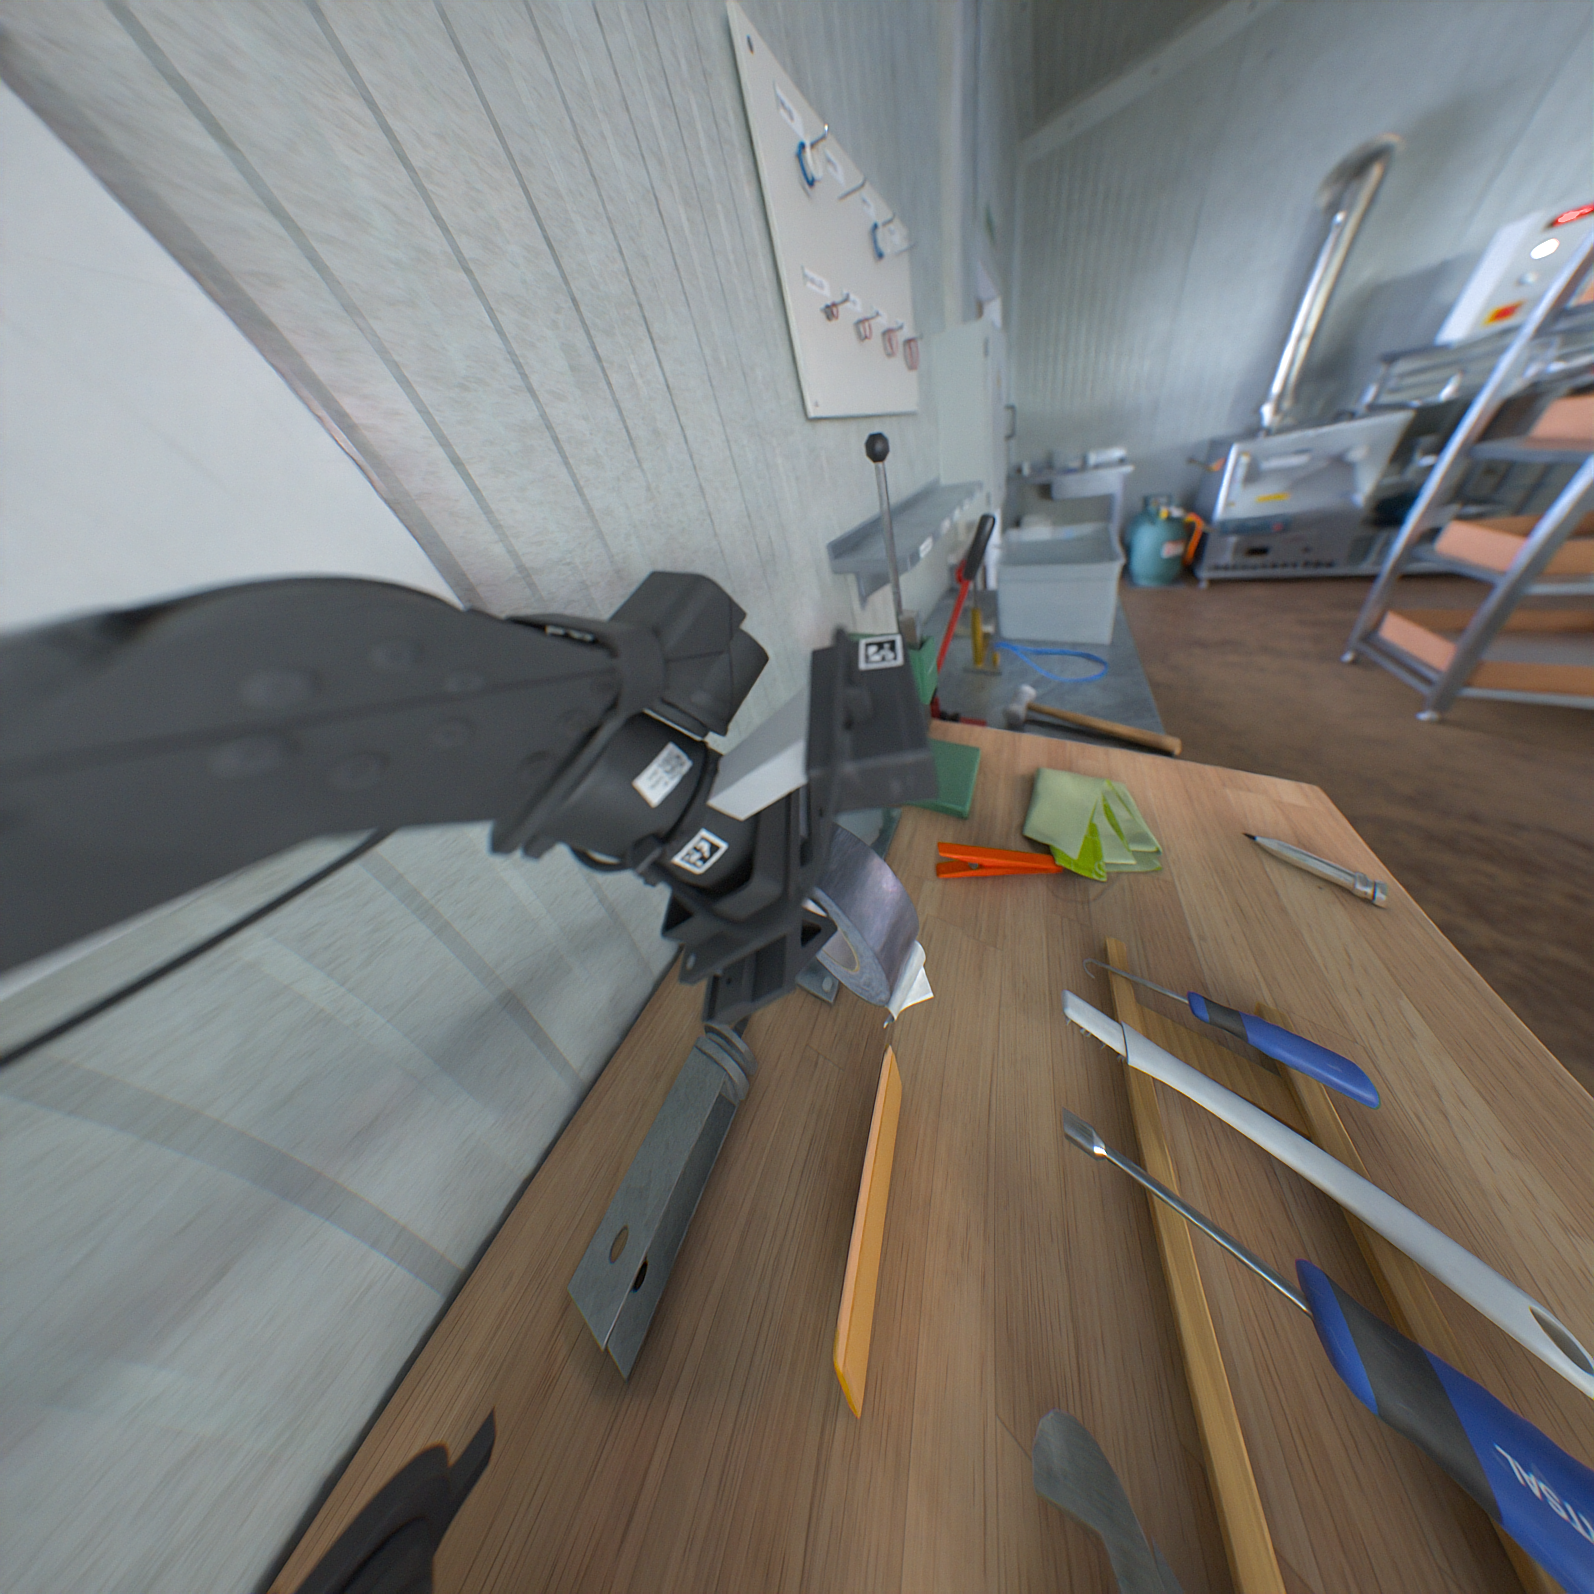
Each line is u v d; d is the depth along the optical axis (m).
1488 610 1.530
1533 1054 0.366
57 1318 0.242
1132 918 0.441
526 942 0.357
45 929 0.096
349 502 0.250
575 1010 0.397
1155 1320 0.288
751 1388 0.292
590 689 0.141
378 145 0.285
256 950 0.255
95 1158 0.237
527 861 0.349
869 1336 0.292
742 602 0.568
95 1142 0.236
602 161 0.397
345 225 0.272
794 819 0.210
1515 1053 0.366
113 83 0.230
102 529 0.205
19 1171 0.227
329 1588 0.196
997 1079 0.359
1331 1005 0.383
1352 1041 0.367
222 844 0.095
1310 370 2.849
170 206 0.234
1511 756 1.560
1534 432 1.599
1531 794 1.446
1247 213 2.702
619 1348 0.305
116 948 0.230
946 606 1.492
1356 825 1.381
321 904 0.267
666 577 0.193
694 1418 0.291
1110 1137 0.333
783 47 0.633
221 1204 0.264
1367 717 1.747
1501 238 2.210
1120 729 0.775
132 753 0.088
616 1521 0.281
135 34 0.236
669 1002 0.446
